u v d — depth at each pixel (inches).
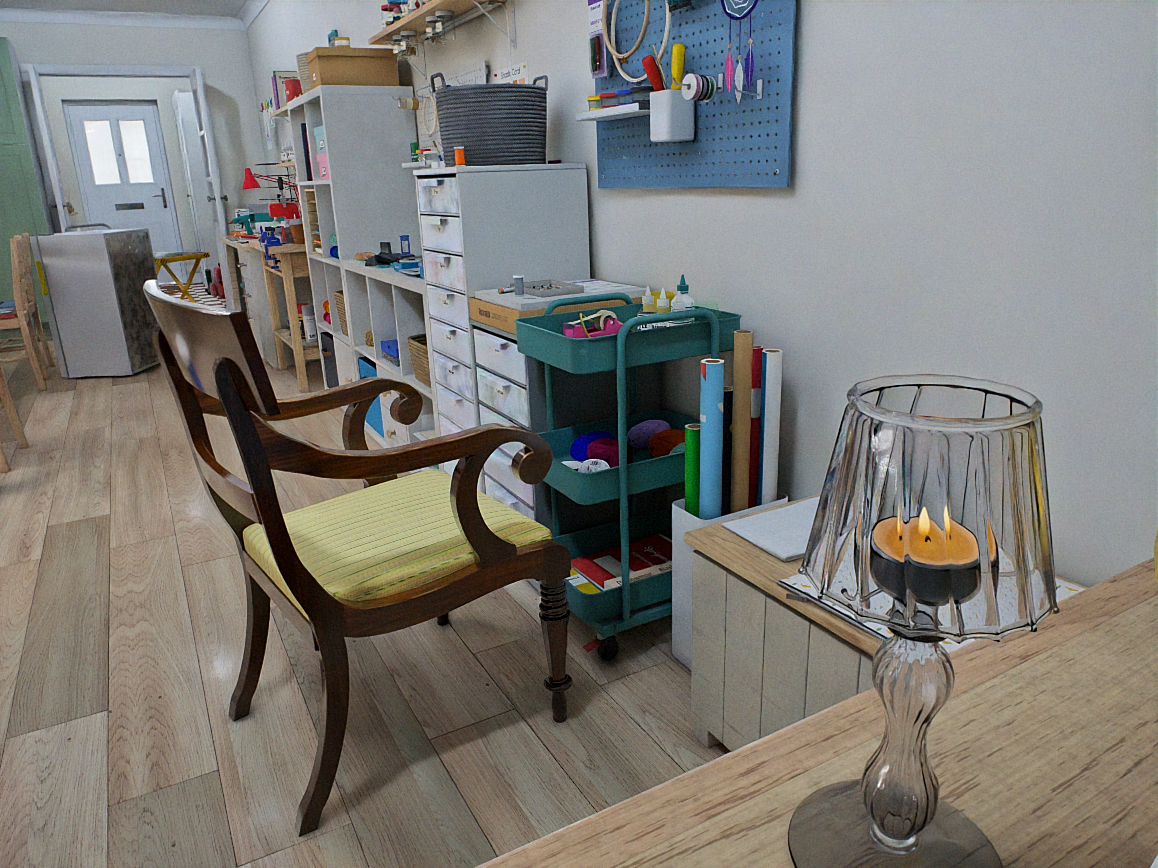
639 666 72.09
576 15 88.64
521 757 61.30
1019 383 50.97
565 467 68.32
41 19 241.24
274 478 121.90
